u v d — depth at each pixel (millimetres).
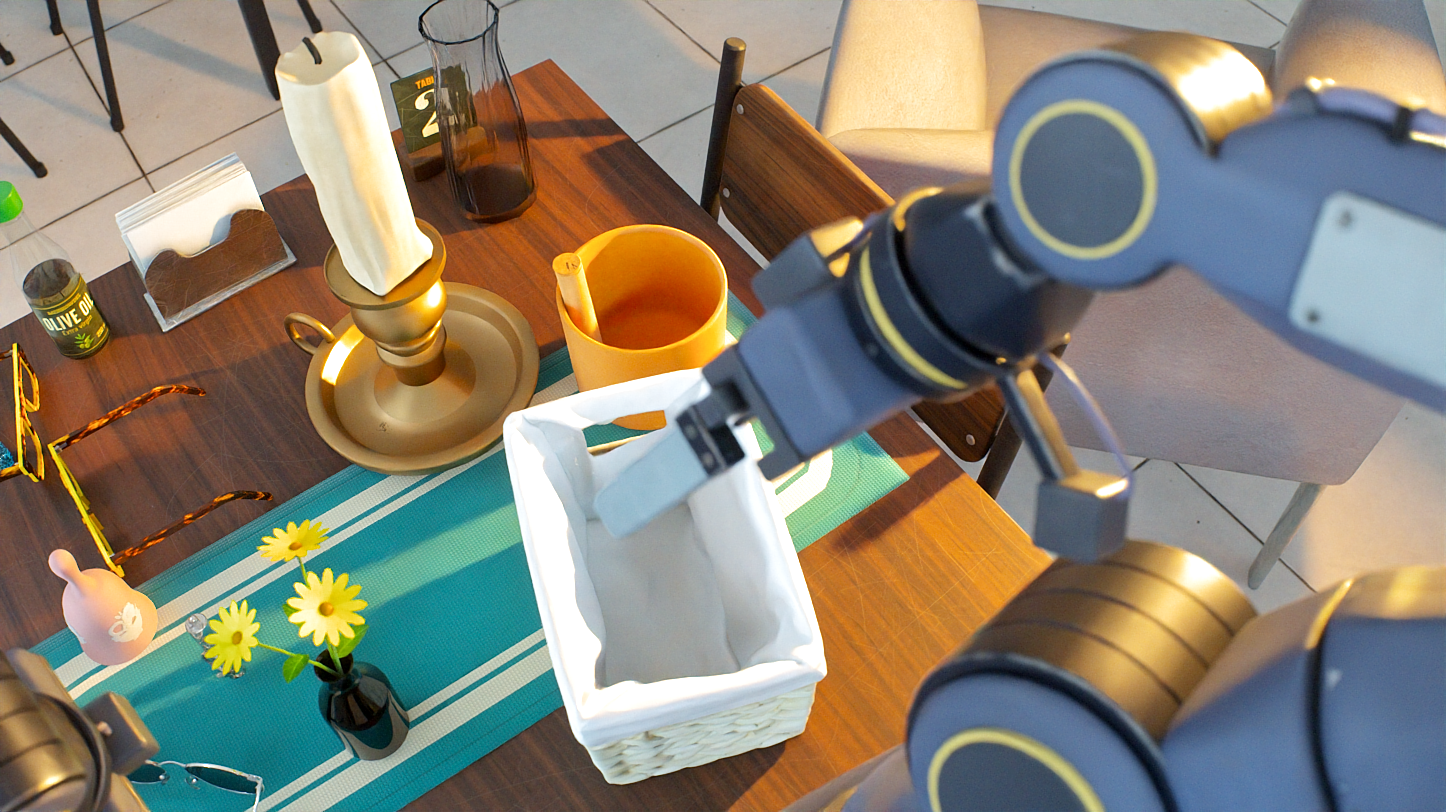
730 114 1205
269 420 1021
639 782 839
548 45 2476
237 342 1071
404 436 986
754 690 728
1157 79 320
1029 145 339
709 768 844
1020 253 365
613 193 1168
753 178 1204
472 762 847
